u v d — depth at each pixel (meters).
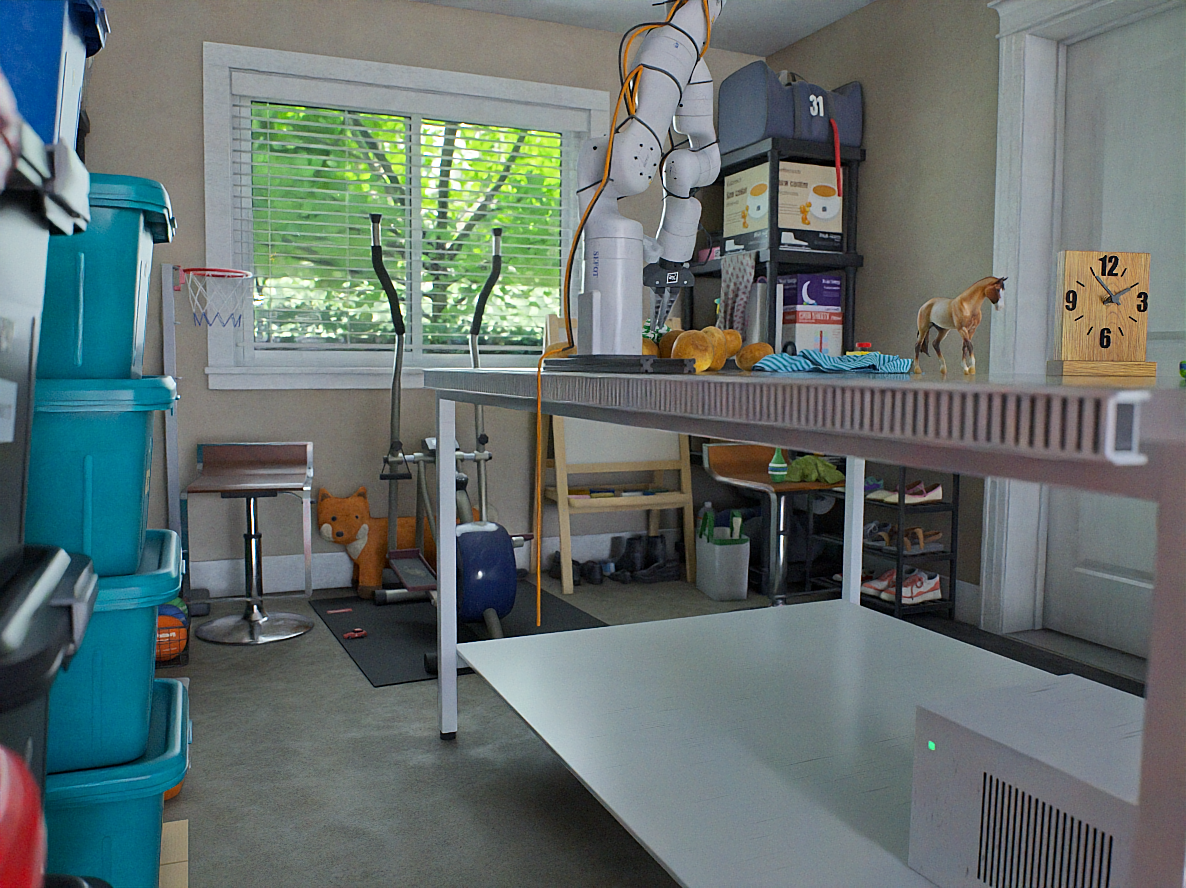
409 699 2.587
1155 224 2.862
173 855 1.730
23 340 0.817
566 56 4.077
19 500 0.846
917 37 3.534
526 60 4.007
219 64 3.516
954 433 0.690
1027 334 3.172
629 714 1.871
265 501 3.733
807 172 3.791
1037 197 3.142
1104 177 3.021
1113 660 2.937
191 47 3.488
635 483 4.380
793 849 1.344
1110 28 2.957
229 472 3.319
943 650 2.301
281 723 2.399
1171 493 0.576
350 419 3.839
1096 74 3.030
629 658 2.230
